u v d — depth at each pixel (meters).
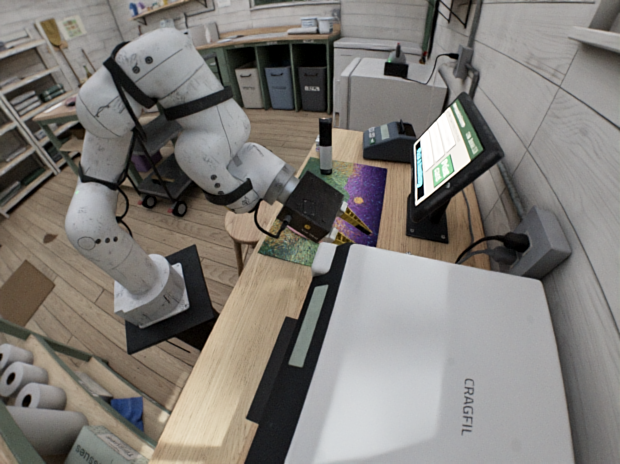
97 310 1.177
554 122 0.305
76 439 0.367
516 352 0.212
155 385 0.920
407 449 0.168
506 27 0.459
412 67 1.298
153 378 0.943
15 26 1.620
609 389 0.141
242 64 2.792
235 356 0.386
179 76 0.224
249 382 0.355
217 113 0.278
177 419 0.306
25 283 1.286
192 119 0.268
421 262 0.309
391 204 0.620
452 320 0.251
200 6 2.490
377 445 0.174
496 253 0.342
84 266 1.406
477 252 0.360
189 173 0.304
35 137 2.164
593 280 0.200
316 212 0.396
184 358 1.022
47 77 2.186
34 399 0.395
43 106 2.042
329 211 0.410
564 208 0.273
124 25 2.845
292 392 0.224
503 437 0.158
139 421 0.708
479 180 0.631
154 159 1.965
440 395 0.198
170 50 0.202
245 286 0.482
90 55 2.651
